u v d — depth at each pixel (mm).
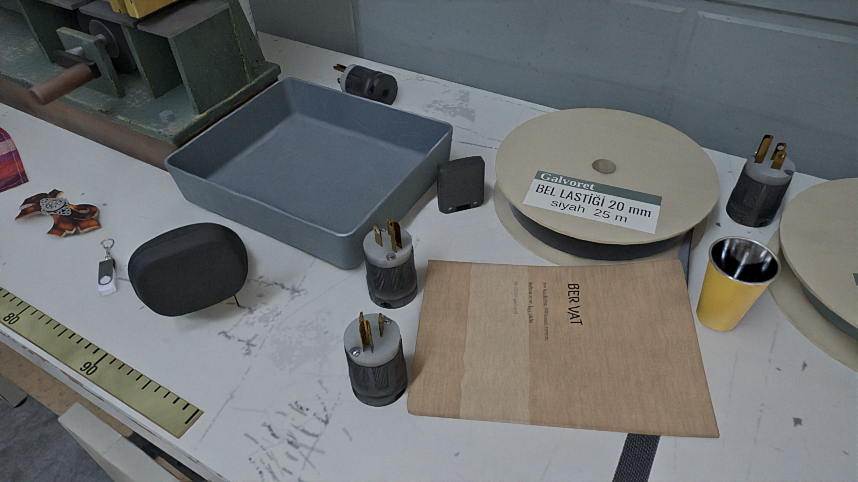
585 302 478
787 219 489
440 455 396
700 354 432
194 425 419
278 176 615
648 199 512
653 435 400
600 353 444
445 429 410
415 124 612
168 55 615
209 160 608
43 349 469
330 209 575
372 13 751
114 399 436
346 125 664
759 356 443
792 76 550
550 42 652
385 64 785
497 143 648
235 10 614
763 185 511
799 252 462
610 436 402
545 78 683
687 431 396
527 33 659
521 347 450
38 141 682
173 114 597
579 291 486
